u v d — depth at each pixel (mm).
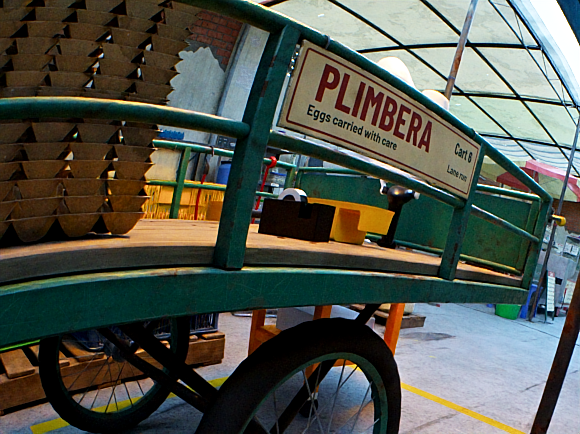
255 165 328
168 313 322
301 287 447
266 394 556
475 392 2195
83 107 173
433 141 517
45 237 318
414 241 1225
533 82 4109
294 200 645
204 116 263
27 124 180
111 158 355
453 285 737
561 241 11633
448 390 2125
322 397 1698
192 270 328
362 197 1268
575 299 1155
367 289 546
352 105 378
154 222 748
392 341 1669
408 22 3124
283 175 4090
